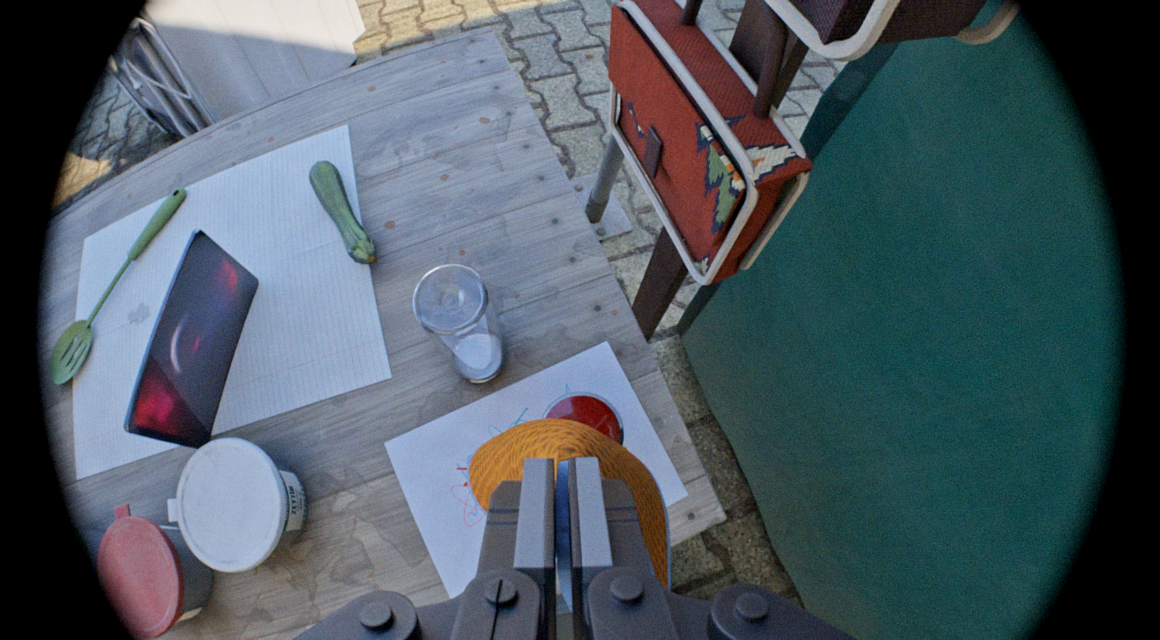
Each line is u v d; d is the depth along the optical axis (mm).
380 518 444
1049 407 329
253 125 599
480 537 445
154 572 337
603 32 1549
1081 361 287
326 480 452
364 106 613
